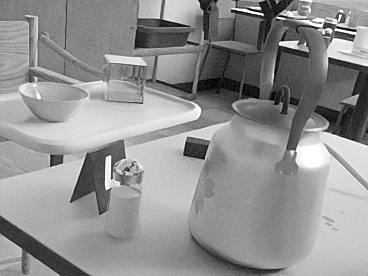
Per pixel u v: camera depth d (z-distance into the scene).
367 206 0.729
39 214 0.580
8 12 2.128
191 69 4.275
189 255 0.544
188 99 3.590
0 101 0.924
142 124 0.890
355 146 0.987
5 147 1.267
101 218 0.591
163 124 0.938
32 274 1.753
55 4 2.287
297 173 0.475
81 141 0.779
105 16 2.536
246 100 0.540
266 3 0.656
